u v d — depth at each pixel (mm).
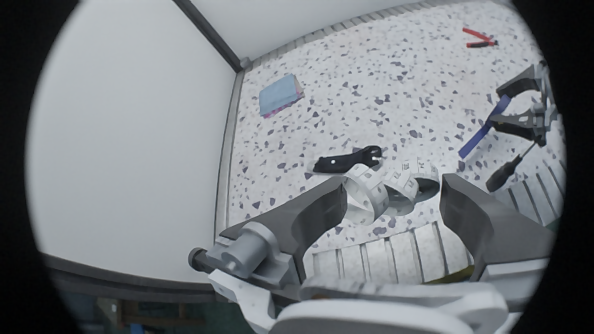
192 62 522
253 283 64
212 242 421
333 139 406
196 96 514
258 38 696
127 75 292
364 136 376
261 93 590
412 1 532
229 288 61
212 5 532
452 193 82
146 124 334
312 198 109
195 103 504
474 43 318
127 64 292
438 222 247
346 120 413
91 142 208
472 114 279
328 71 518
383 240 279
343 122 414
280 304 60
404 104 365
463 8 404
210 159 511
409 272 235
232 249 58
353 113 413
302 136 447
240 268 57
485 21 337
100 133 227
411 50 422
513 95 171
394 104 376
